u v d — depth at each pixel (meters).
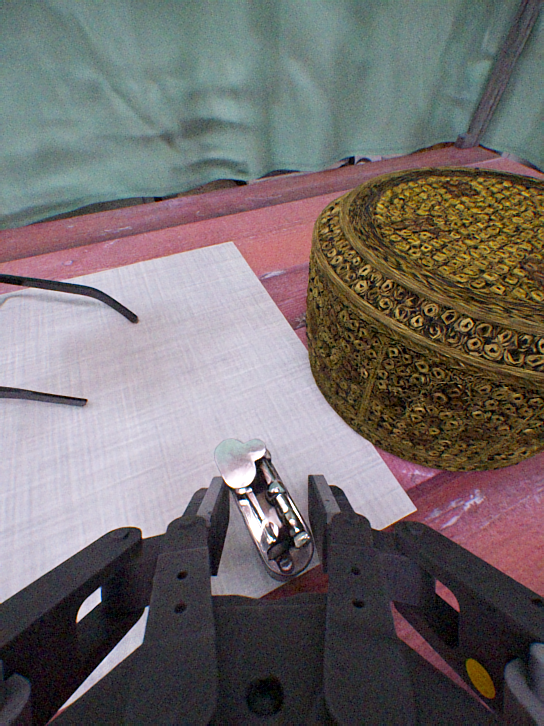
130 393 0.227
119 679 0.052
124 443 0.203
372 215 0.163
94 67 0.322
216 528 0.107
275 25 0.356
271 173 2.223
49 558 0.164
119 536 0.089
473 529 0.177
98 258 0.335
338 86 0.410
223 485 0.129
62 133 0.350
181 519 0.098
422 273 0.128
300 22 0.359
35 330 0.265
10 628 0.061
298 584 0.161
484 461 0.172
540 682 0.054
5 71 0.296
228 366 0.242
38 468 0.193
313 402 0.223
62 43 0.303
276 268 0.326
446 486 0.191
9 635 0.060
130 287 0.300
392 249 0.144
